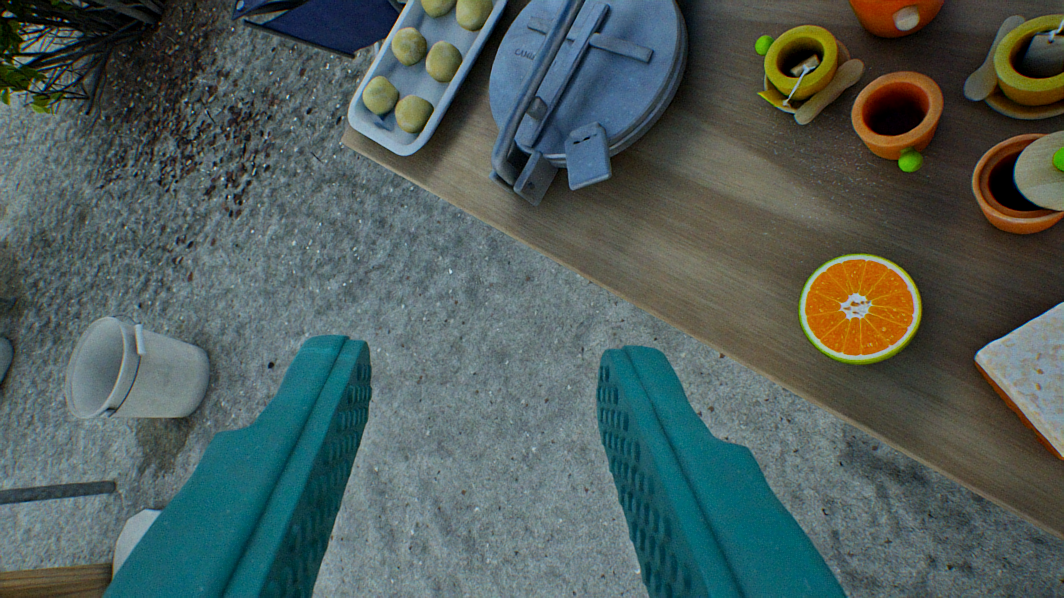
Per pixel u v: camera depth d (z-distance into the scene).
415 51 0.787
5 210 3.141
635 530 0.096
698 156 0.591
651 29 0.603
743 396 1.218
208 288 2.157
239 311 2.043
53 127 3.103
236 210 2.186
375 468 1.615
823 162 0.533
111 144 2.764
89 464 2.250
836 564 1.077
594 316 1.416
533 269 1.526
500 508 1.414
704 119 0.597
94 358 1.978
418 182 0.762
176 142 2.497
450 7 0.792
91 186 2.760
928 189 0.489
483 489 1.447
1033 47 0.450
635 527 0.096
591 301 1.429
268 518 0.073
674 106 0.616
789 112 0.551
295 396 0.098
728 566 0.071
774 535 0.075
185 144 2.460
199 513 0.072
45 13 2.676
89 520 2.167
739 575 0.068
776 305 0.524
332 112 2.056
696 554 0.072
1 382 2.719
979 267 0.461
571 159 0.596
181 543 0.068
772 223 0.542
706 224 0.571
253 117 2.274
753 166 0.563
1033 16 0.484
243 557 0.068
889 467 1.074
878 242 0.498
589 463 1.338
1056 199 0.404
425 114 0.753
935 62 0.510
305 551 0.080
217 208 2.246
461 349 1.573
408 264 1.730
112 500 2.129
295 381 0.104
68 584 1.903
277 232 2.045
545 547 1.340
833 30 0.557
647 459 0.092
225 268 2.137
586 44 0.631
